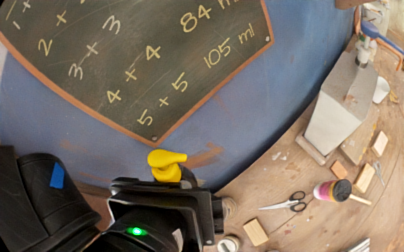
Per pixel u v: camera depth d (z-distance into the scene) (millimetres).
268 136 495
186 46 141
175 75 159
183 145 264
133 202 83
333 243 165
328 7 201
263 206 377
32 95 60
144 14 95
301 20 198
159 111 179
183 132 241
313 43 276
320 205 273
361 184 195
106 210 195
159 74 147
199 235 80
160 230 64
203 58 162
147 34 111
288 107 433
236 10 133
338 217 209
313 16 204
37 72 53
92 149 158
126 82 131
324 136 257
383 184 129
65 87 88
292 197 336
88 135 143
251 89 261
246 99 273
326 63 426
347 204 211
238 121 310
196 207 88
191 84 179
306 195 318
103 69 107
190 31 131
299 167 377
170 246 57
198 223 85
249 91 262
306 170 358
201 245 79
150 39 116
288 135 450
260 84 266
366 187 176
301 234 256
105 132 158
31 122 70
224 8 126
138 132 181
